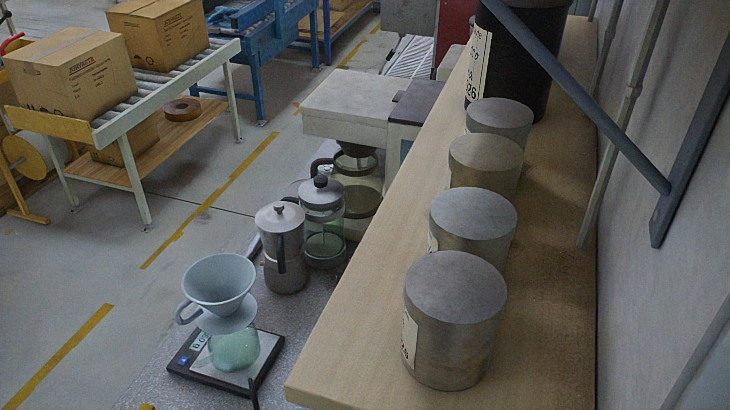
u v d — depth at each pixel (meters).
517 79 0.660
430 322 0.350
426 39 2.019
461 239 0.411
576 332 0.433
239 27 3.184
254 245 1.205
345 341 0.426
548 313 0.449
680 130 0.325
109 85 2.394
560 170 0.622
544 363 0.410
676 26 0.392
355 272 0.488
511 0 0.621
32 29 5.066
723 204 0.234
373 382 0.396
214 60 2.946
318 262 1.165
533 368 0.406
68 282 2.421
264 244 1.054
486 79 0.678
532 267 0.494
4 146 2.692
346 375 0.401
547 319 0.444
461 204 0.439
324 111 1.058
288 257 1.063
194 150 3.329
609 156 0.452
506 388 0.392
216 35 3.569
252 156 3.273
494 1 0.274
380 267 0.493
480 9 0.650
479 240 0.408
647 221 0.356
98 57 2.303
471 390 0.391
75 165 2.713
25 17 5.343
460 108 0.746
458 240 0.412
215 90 3.576
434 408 0.379
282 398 0.923
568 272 0.488
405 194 0.584
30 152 2.648
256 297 1.110
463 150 0.506
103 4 5.682
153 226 2.732
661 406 0.258
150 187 3.013
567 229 0.537
